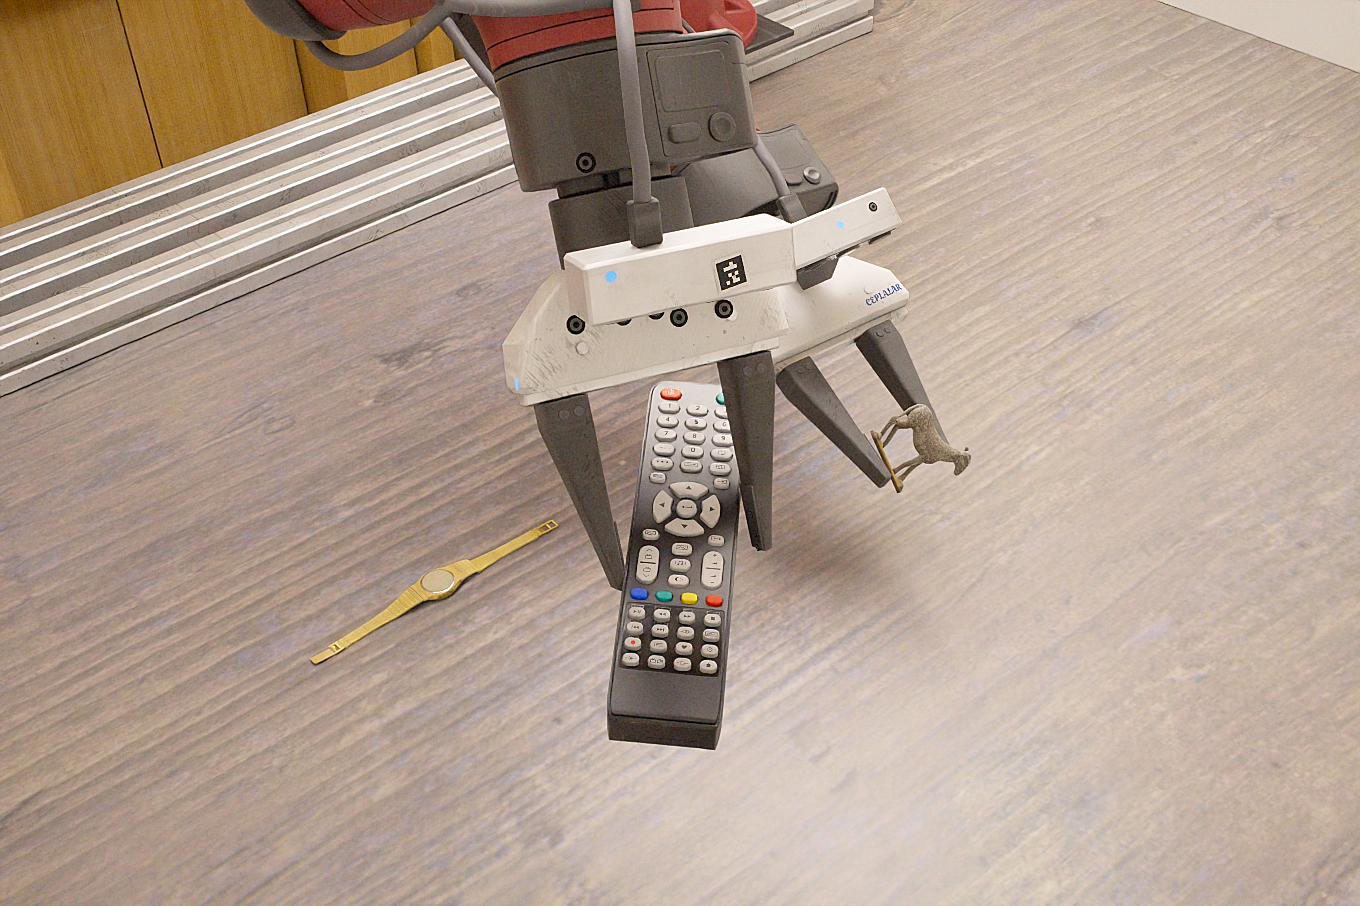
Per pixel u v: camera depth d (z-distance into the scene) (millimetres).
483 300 1250
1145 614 959
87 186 2938
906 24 1621
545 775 878
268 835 853
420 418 1134
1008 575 990
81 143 2890
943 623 959
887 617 965
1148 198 1338
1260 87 1488
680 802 861
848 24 1587
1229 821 839
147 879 833
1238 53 1545
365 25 700
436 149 1362
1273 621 951
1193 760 872
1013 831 839
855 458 923
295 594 997
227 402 1156
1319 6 1506
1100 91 1493
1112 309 1212
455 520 1047
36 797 878
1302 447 1077
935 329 1199
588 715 911
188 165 1354
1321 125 1427
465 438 1114
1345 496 1037
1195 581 980
